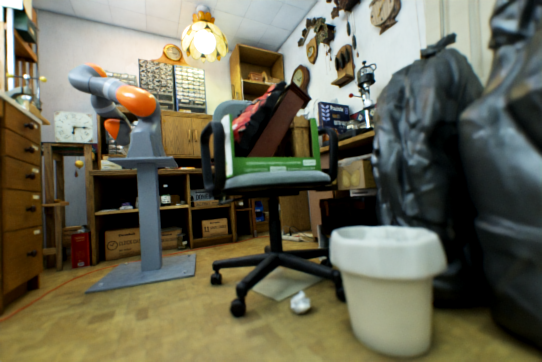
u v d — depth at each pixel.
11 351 0.675
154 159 1.308
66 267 1.636
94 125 2.216
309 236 2.106
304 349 0.588
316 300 0.850
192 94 2.375
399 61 1.547
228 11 2.284
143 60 2.202
